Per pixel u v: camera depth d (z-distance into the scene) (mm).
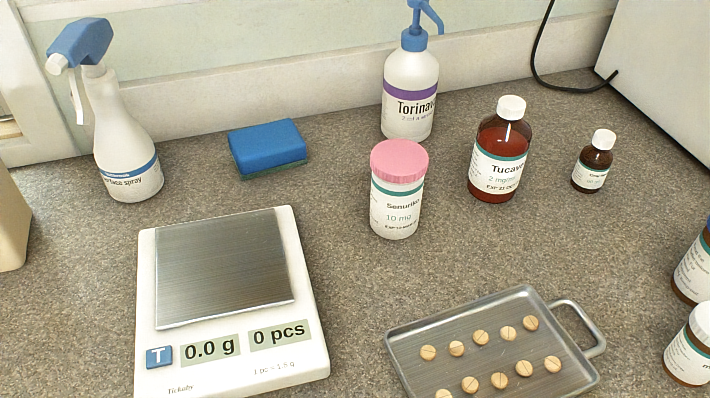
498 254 622
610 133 652
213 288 534
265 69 735
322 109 809
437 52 803
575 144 767
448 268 607
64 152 732
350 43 771
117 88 593
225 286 536
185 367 482
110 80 579
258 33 719
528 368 511
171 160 732
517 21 834
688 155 752
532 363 523
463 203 680
